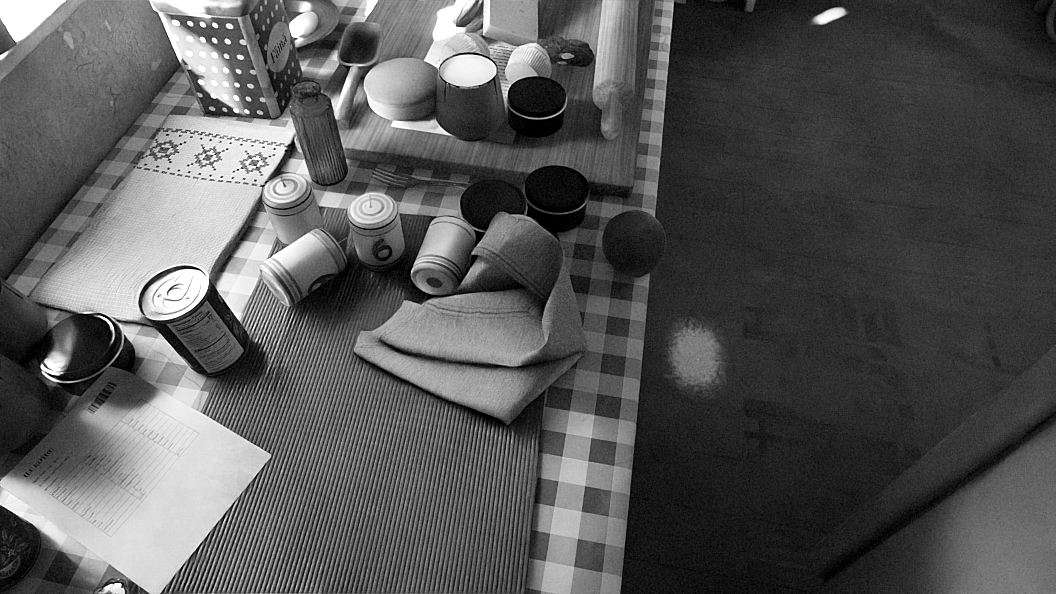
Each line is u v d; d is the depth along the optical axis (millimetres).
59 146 862
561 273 682
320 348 713
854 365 1591
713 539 1343
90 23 881
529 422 664
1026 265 1784
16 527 557
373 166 887
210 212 825
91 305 735
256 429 656
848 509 1382
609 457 647
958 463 794
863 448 1464
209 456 638
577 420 670
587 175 852
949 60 2348
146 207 830
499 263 683
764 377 1569
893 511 929
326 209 834
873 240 1831
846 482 1417
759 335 1639
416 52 1008
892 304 1701
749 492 1402
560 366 685
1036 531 643
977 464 770
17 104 791
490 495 620
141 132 924
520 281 693
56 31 828
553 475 636
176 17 822
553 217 794
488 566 582
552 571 584
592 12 1081
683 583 1292
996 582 689
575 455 648
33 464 634
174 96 972
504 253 685
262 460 636
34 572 576
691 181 1960
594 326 739
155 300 630
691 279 1741
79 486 622
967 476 792
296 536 595
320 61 1027
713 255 1791
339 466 635
